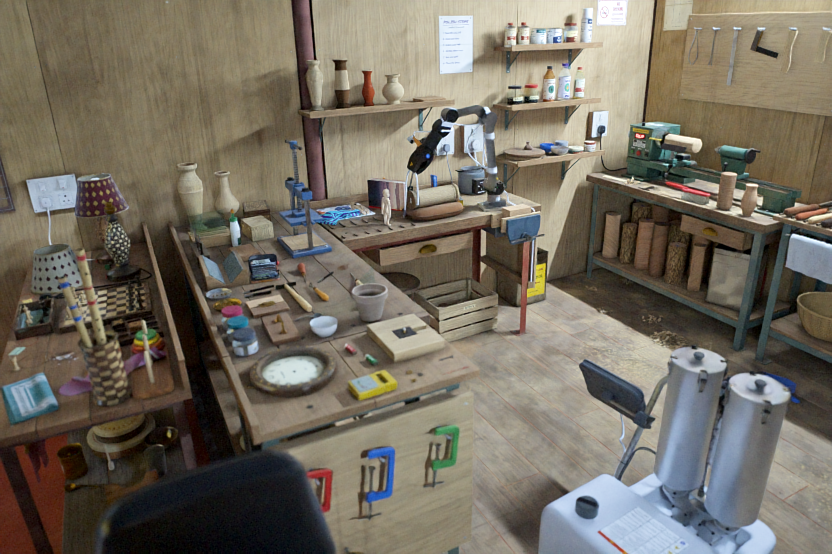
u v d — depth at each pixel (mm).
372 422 1538
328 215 2995
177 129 2814
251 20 2800
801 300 3030
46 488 2385
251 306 2028
